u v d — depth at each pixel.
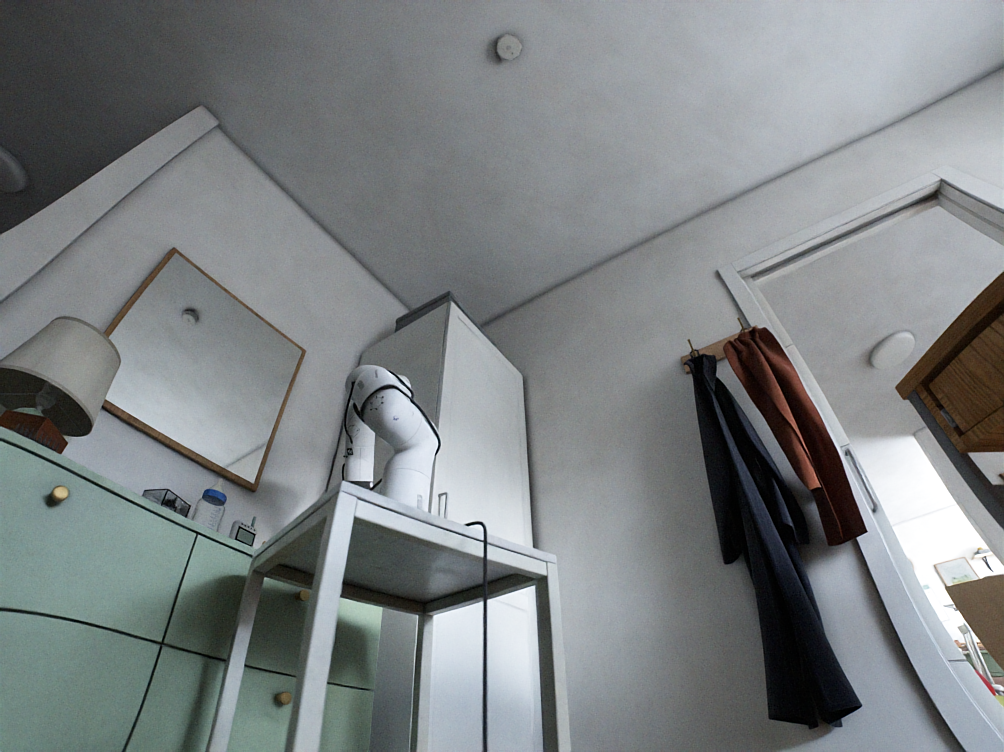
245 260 1.720
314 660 0.413
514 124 1.887
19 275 0.930
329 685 0.847
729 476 1.262
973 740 0.742
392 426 0.849
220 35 1.508
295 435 1.630
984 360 0.581
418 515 0.607
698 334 1.805
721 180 2.060
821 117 1.770
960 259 2.308
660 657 1.212
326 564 0.480
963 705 0.767
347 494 0.548
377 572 0.780
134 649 0.580
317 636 0.429
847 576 1.036
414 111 1.833
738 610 1.164
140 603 0.618
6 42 1.475
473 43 1.623
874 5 1.418
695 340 1.798
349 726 0.835
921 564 5.309
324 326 1.997
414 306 2.668
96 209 1.168
